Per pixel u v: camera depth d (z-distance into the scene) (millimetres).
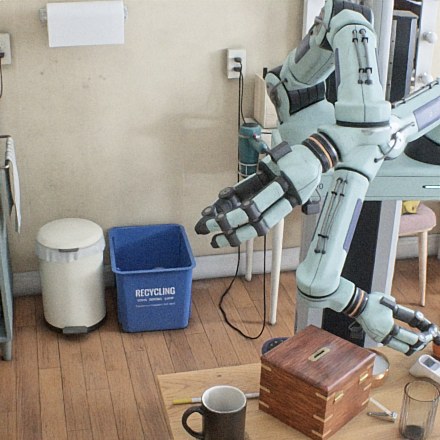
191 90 3063
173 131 3118
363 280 2282
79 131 3024
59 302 2930
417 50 3131
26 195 3081
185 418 1309
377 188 1833
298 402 1369
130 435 2454
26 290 3242
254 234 1098
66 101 2960
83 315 2965
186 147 3161
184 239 3133
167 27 2932
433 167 1847
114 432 2465
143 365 2815
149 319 2995
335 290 1497
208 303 3233
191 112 3102
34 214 3124
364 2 2989
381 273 2276
